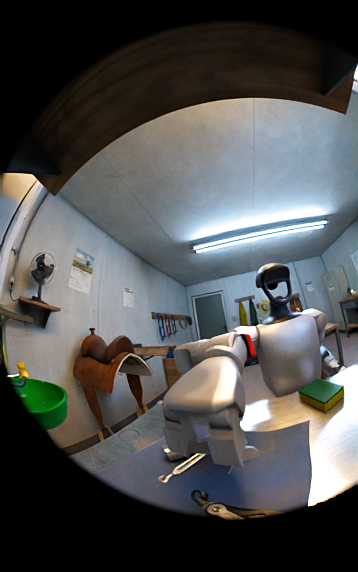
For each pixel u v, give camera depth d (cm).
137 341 158.7
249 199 154.1
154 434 15.1
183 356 26.3
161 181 107.2
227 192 139.0
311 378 31.3
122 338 81.4
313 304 354.4
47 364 29.1
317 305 351.8
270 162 109.7
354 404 13.1
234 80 9.3
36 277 37.2
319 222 206.3
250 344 22.5
